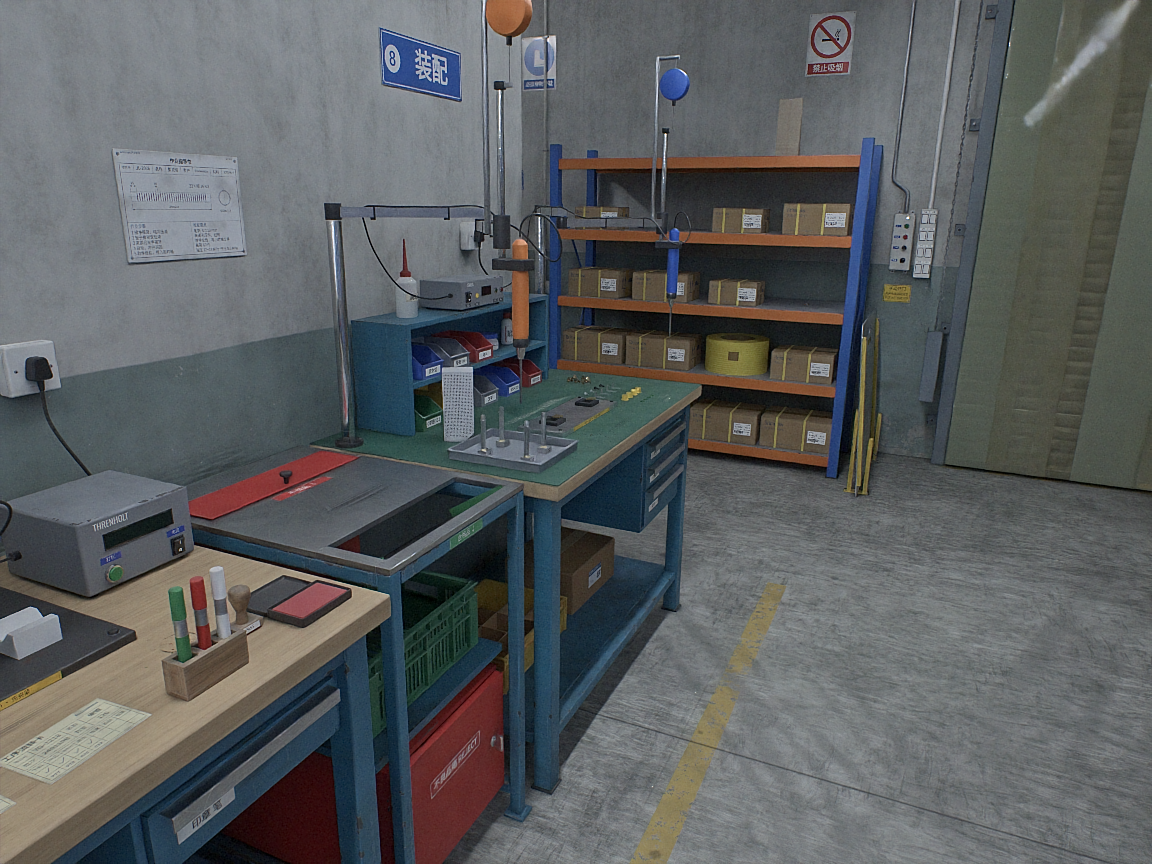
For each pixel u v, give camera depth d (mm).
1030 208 4248
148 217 1566
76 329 1468
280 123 1844
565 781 2094
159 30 1541
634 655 2683
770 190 4828
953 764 2176
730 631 2842
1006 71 4162
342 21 1983
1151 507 4078
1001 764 2178
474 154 2599
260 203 1821
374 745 1526
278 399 1949
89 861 1002
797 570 3325
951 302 4567
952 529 3768
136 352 1585
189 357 1699
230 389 1811
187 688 988
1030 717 2381
